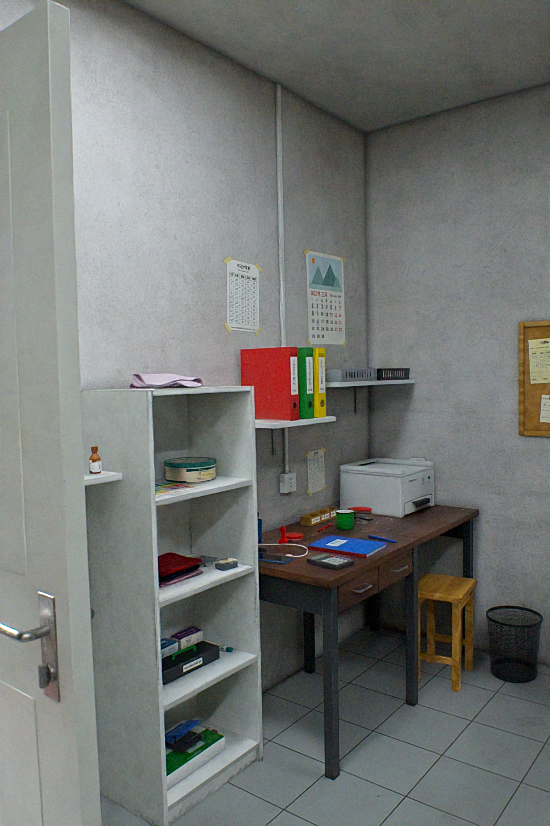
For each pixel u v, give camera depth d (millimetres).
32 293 1042
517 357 3151
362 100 3149
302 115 3120
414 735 2569
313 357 2773
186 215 2526
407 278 3485
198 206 2577
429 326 3425
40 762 1121
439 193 3343
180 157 2494
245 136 2792
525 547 3182
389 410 3601
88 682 1062
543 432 3074
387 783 2266
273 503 3000
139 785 2094
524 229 3092
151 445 1962
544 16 2397
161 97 2409
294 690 2971
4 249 1081
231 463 2406
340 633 3487
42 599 1072
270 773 2342
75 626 1041
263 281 2910
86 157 2155
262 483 2933
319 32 2502
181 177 2500
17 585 1127
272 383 2663
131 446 2007
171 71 2445
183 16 2365
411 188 3437
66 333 1018
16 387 1083
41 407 1045
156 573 1987
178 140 2483
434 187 3358
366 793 2213
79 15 2116
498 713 2717
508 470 3212
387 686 2987
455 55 2702
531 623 3124
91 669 1067
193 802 2159
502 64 2786
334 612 2266
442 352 3389
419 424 3495
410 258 3467
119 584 2087
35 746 1122
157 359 2425
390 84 2975
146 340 2381
